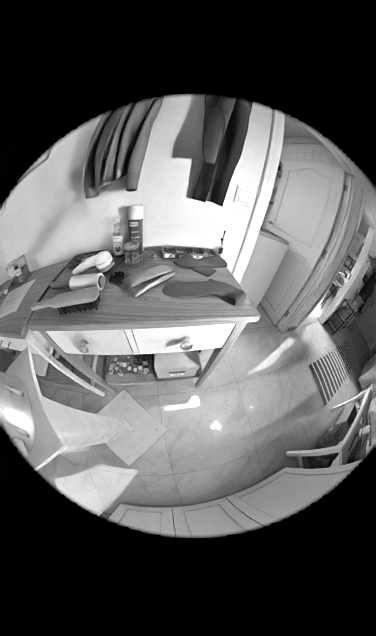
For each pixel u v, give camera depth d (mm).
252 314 343
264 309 1695
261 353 1213
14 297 213
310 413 767
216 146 176
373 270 937
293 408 827
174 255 481
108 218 381
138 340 342
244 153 242
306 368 1130
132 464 446
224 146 210
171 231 497
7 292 206
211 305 340
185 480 421
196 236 534
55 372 549
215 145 173
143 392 834
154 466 473
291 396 911
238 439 670
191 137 184
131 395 799
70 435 136
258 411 826
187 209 437
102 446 473
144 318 280
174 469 480
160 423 703
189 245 561
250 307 362
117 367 677
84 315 254
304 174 524
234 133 138
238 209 457
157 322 282
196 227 503
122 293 322
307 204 719
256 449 602
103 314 267
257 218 483
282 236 1197
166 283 376
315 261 868
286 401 880
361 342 1713
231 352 1181
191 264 456
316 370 1111
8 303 181
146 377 681
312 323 1709
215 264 503
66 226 320
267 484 285
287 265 1225
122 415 675
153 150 212
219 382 977
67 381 550
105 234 426
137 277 333
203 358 1104
